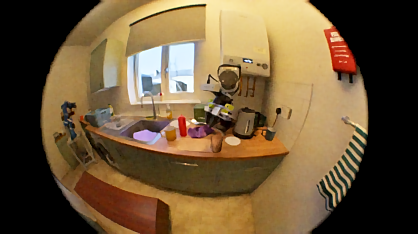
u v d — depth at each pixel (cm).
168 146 56.1
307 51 19.6
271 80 69.2
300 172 28.7
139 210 30.1
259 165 53.4
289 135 47.8
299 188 22.9
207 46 72.6
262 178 62.3
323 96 19.3
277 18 23.4
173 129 65.9
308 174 21.8
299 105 38.9
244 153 49.9
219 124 86.6
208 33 65.3
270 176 58.6
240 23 39.9
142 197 43.1
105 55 47.9
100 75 57.9
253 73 58.7
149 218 26.3
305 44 17.8
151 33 62.6
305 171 25.1
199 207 69.3
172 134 60.1
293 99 44.3
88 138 103.0
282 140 55.0
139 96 116.8
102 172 76.4
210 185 68.9
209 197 83.7
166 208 50.9
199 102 96.9
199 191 78.4
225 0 35.2
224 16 37.9
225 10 33.8
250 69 56.8
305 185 19.7
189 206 70.0
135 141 56.7
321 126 21.6
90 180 28.2
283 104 56.1
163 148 53.7
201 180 66.6
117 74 80.2
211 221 50.0
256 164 52.9
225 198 80.8
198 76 99.6
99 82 61.9
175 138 63.3
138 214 26.1
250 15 33.0
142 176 79.8
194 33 64.6
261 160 51.0
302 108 36.3
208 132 72.9
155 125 97.7
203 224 46.1
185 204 72.3
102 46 39.1
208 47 73.0
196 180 67.2
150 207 36.4
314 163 20.9
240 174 58.6
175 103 98.0
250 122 60.7
